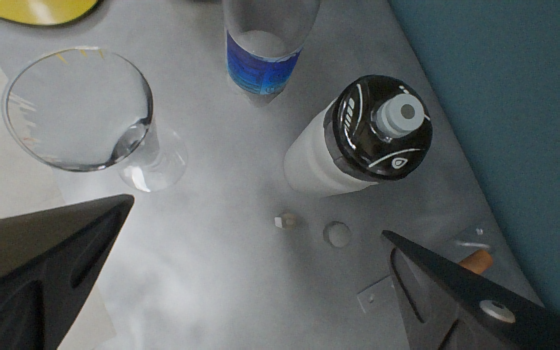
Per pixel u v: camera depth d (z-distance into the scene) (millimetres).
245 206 334
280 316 323
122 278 300
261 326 318
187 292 310
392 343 340
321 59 380
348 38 392
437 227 373
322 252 342
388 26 407
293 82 368
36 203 297
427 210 374
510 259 385
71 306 67
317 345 325
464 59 366
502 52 321
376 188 366
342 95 191
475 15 332
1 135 302
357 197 360
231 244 325
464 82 379
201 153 334
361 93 185
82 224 70
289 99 364
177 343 300
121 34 339
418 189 376
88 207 80
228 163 338
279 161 349
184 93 342
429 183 381
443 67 400
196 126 338
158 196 319
